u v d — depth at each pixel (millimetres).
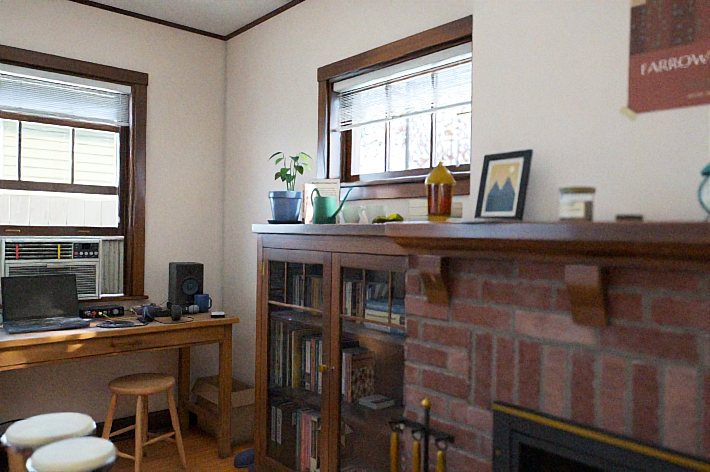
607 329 1234
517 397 1401
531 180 1635
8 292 2635
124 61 3205
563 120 1561
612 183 1457
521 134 1662
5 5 2822
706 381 1083
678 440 1120
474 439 1502
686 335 1115
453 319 1560
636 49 1413
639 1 1408
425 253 1624
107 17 3142
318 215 2336
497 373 1445
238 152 3482
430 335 1622
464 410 1529
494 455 1421
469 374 1510
